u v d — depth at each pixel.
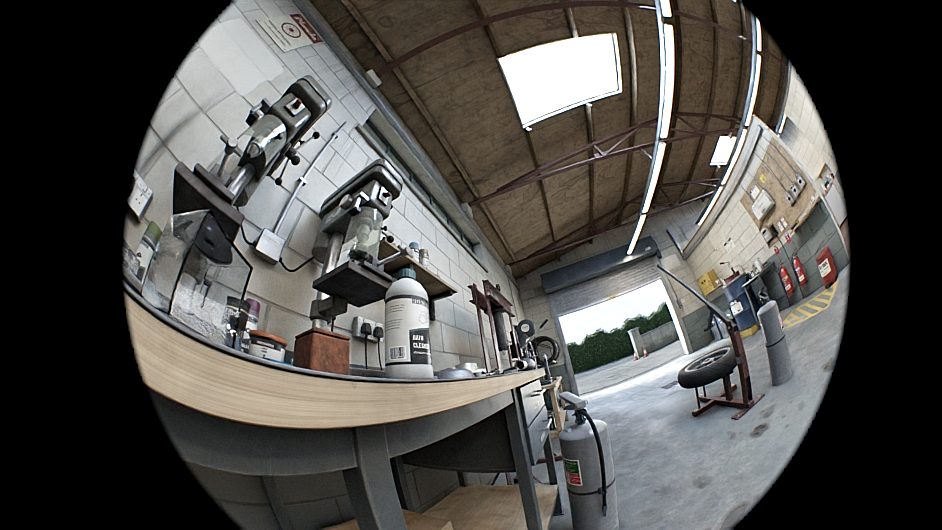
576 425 0.638
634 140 2.896
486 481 1.082
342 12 0.702
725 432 0.429
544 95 2.184
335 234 0.663
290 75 0.542
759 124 0.763
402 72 1.493
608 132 2.803
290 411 0.069
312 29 0.577
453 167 2.632
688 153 3.243
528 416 0.580
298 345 0.161
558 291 5.119
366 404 0.124
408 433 0.187
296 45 0.499
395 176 0.722
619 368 6.902
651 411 1.525
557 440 1.787
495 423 0.571
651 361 5.055
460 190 2.965
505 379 0.433
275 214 0.542
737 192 1.806
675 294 3.877
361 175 0.667
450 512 0.507
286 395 0.072
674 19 0.871
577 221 4.549
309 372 0.093
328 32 0.764
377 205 0.626
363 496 0.093
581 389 5.140
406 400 0.164
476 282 2.579
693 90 1.913
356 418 0.109
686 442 0.645
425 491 0.633
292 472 0.057
